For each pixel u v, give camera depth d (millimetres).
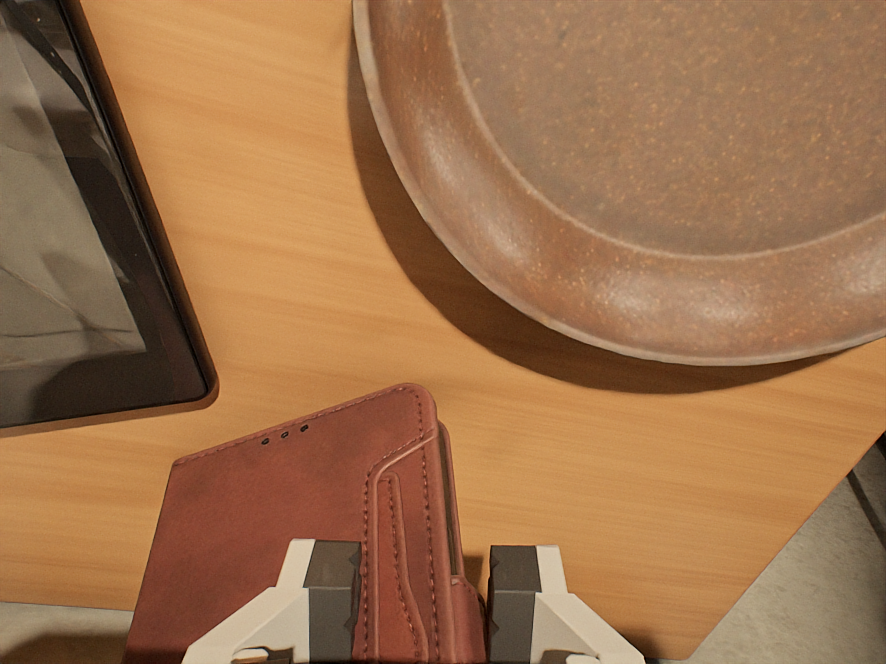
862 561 429
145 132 177
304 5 165
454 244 168
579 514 270
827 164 194
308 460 216
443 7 162
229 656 139
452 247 169
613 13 167
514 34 167
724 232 202
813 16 173
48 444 225
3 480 231
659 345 194
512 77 172
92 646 265
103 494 239
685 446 257
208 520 211
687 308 201
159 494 242
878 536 450
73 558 254
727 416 251
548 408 240
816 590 399
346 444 215
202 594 194
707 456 261
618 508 271
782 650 362
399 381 227
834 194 199
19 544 247
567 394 237
